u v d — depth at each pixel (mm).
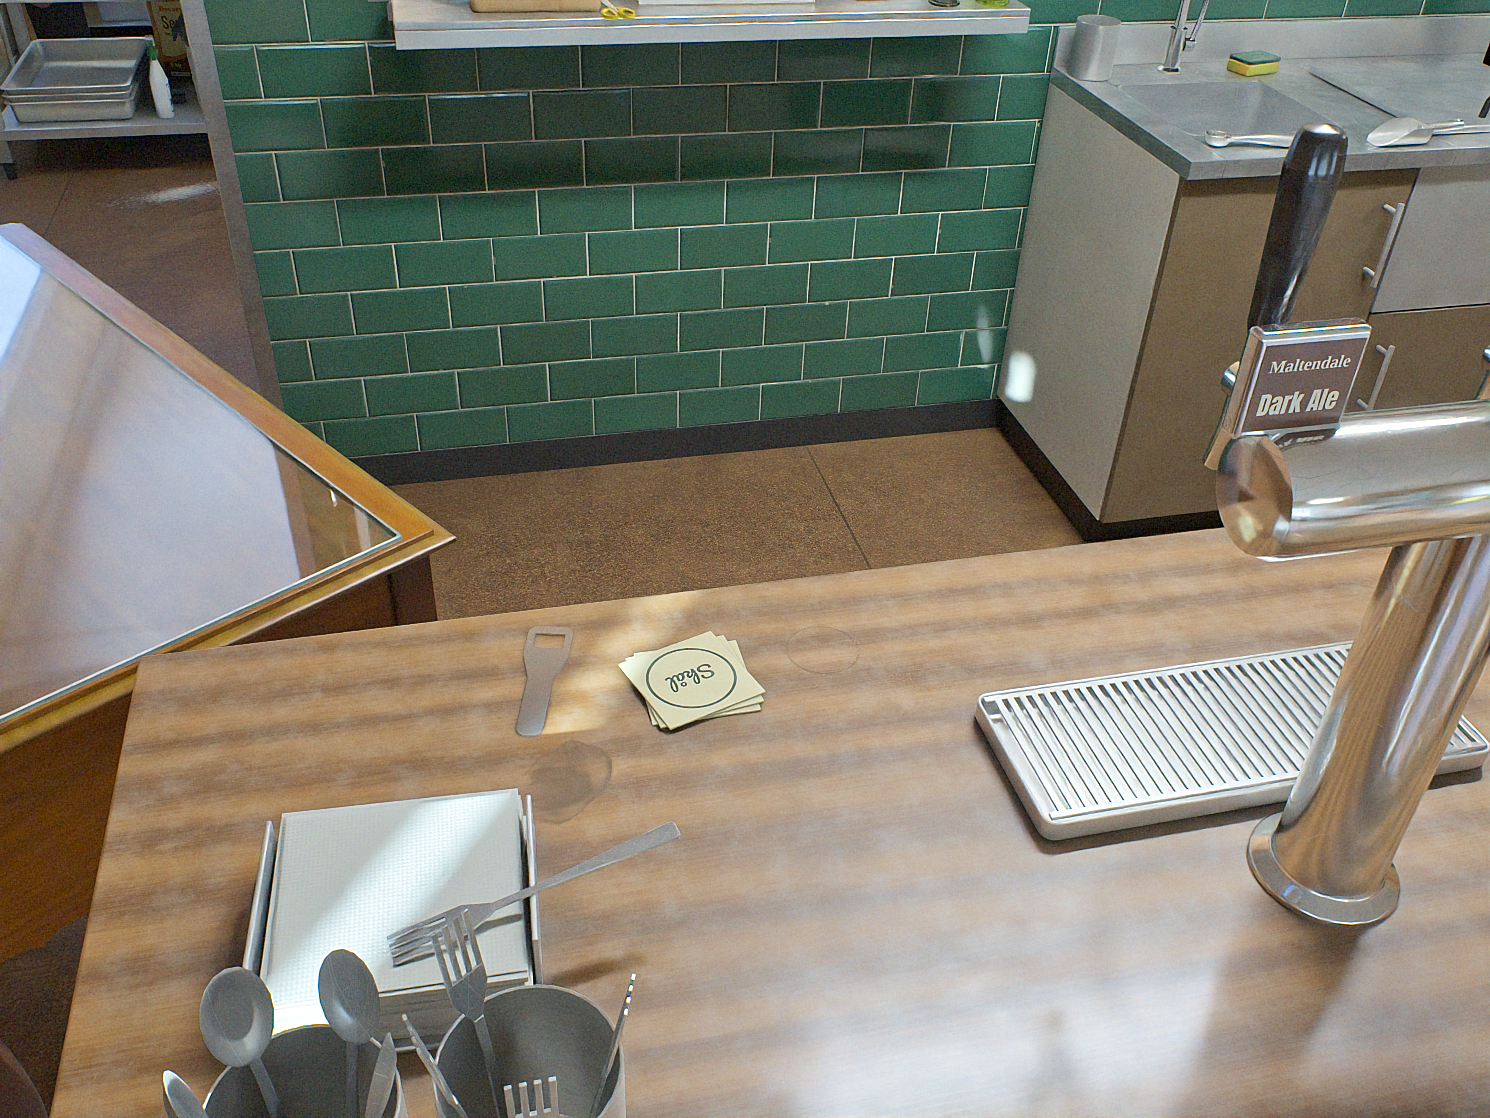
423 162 2603
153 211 4249
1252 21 2858
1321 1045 864
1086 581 1271
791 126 2743
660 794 1022
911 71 2736
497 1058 752
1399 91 2688
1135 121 2509
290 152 2532
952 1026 865
